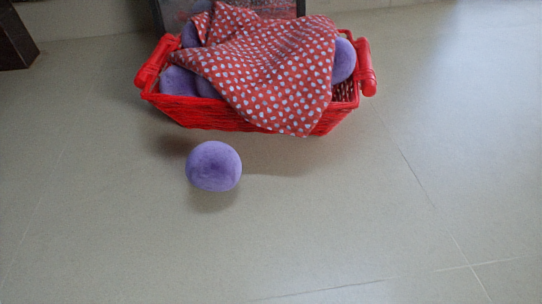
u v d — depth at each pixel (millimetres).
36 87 761
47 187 538
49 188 536
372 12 988
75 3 881
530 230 446
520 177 513
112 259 441
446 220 463
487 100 656
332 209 484
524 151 552
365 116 636
